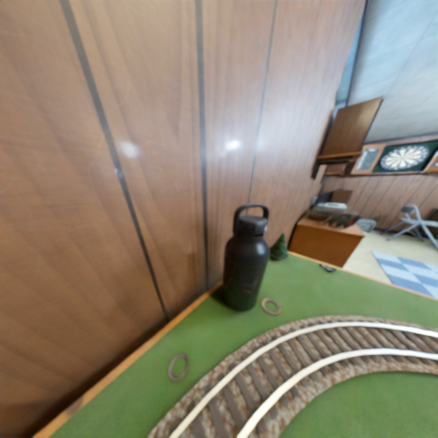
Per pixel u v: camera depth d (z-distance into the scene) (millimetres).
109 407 123
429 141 1797
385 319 208
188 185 167
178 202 163
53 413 132
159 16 97
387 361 156
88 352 139
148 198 134
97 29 79
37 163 78
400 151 1959
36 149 77
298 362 154
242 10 145
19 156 73
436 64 811
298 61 276
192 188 173
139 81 100
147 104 109
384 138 1986
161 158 131
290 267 345
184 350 166
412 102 1164
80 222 101
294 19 219
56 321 110
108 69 87
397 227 2258
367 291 269
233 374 140
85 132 88
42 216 86
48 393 123
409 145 1913
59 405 134
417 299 252
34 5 63
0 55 61
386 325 194
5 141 69
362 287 280
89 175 97
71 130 84
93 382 156
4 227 77
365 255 1508
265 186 364
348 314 219
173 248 182
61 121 80
